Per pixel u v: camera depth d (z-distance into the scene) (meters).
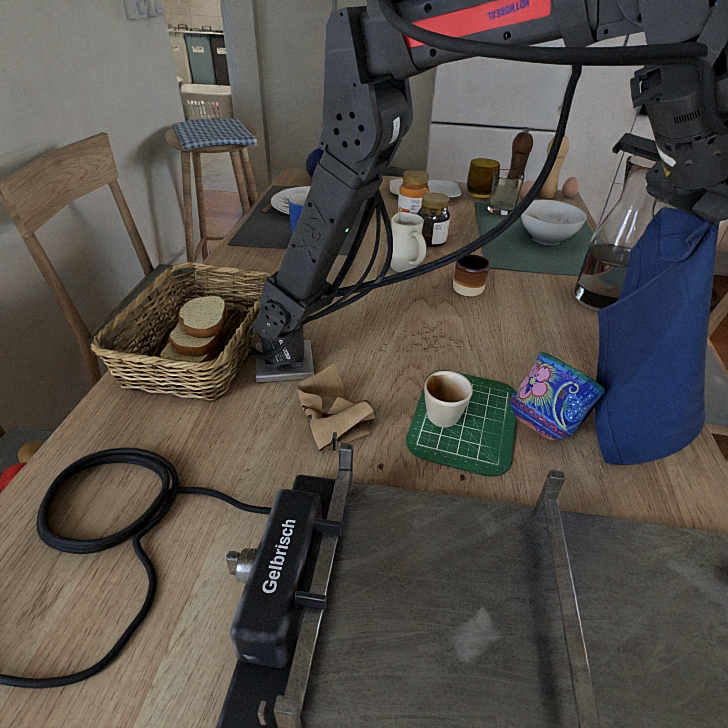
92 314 1.596
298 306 0.624
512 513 0.522
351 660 0.407
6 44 1.173
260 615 0.382
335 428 0.610
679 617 0.443
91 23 1.442
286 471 0.588
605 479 0.595
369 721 0.374
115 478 0.572
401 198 1.150
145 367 0.639
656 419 0.566
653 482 0.594
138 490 0.560
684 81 0.338
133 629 0.439
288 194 1.253
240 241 1.064
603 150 2.295
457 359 0.769
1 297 1.241
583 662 0.373
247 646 0.377
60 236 1.417
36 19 1.249
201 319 0.733
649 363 0.555
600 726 0.377
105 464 0.587
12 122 1.214
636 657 0.416
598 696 0.392
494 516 0.519
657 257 0.561
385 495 0.535
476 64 2.081
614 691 0.395
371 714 0.378
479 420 0.662
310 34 2.683
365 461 0.604
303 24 2.659
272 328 0.658
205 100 4.607
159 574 0.485
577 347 0.804
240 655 0.391
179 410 0.662
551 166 0.489
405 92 0.483
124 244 1.722
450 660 0.409
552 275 0.995
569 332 0.838
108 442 0.614
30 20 1.232
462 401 0.605
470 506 0.528
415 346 0.792
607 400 0.613
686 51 0.301
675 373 0.538
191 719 0.393
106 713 0.394
